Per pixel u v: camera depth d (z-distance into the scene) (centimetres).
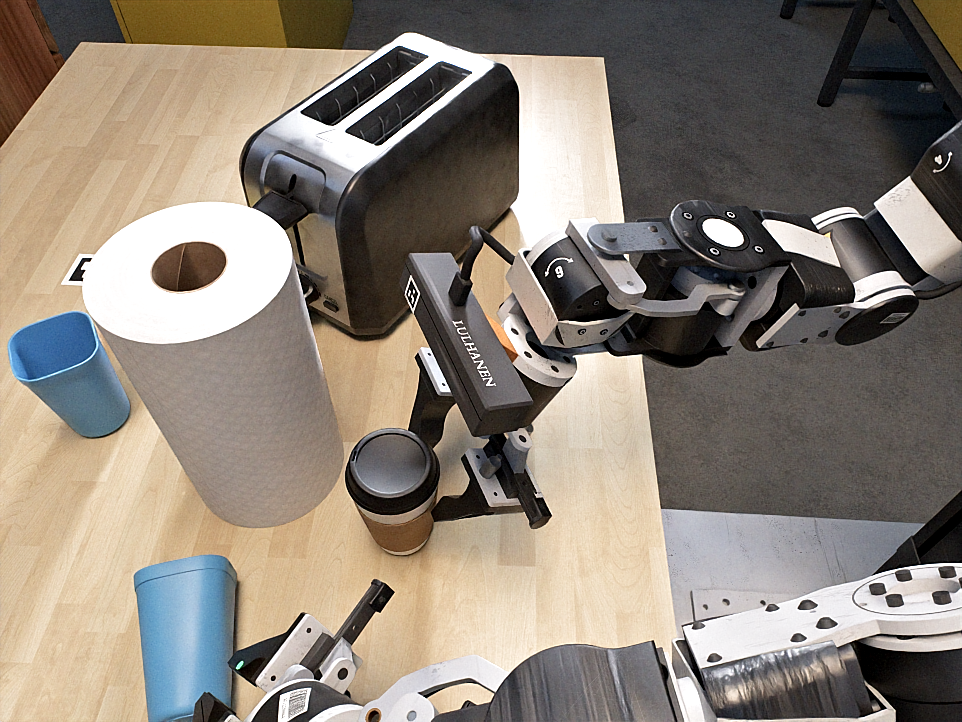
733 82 253.8
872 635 26.0
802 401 168.0
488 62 70.3
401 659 52.5
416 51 71.5
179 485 61.1
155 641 47.8
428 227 68.7
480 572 56.7
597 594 55.7
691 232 43.3
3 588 55.4
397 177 61.3
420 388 54.2
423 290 43.0
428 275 43.5
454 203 71.0
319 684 36.6
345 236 60.6
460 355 39.8
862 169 223.5
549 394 46.1
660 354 48.2
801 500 152.0
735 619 29.2
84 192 85.1
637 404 67.0
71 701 50.5
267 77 101.2
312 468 56.4
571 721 25.5
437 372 51.9
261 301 43.0
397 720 28.1
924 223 47.7
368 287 65.1
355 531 58.7
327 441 57.2
